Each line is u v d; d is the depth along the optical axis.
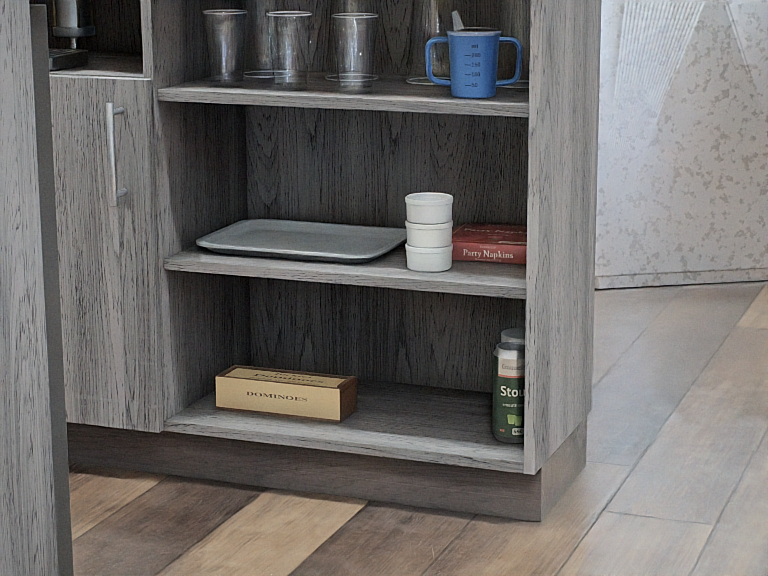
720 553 2.560
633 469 2.922
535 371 2.591
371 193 2.983
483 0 2.838
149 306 2.780
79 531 2.657
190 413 2.876
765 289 4.178
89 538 2.629
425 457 2.687
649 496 2.795
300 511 2.736
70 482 2.872
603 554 2.558
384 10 2.902
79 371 2.854
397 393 2.982
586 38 2.714
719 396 3.327
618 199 4.110
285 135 3.016
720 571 2.494
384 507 2.752
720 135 4.123
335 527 2.669
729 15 4.060
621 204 4.114
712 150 4.128
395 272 2.683
